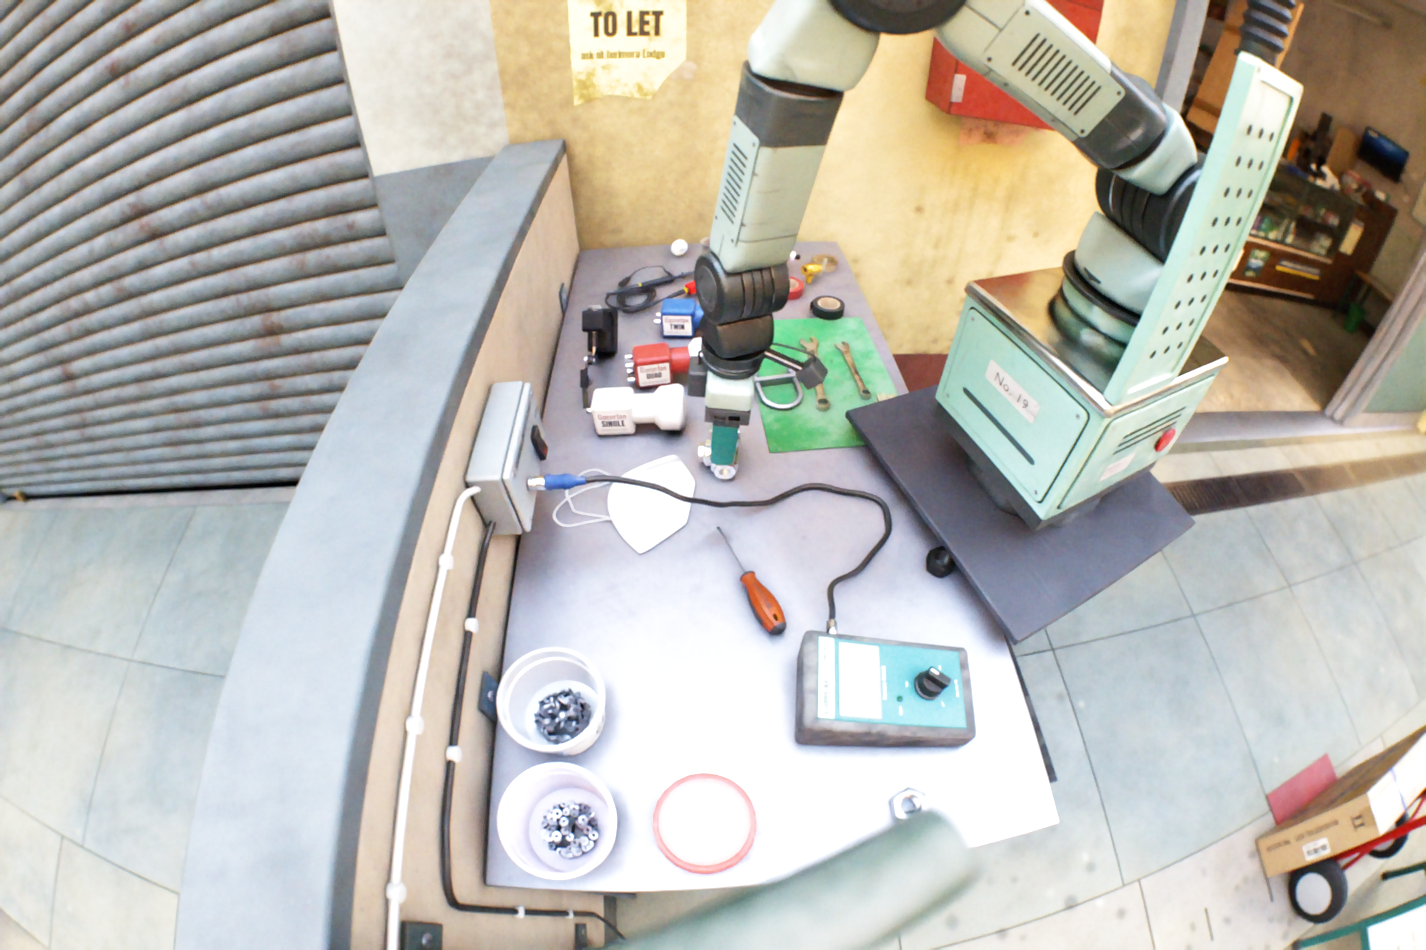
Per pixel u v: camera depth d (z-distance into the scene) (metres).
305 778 0.260
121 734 1.040
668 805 0.445
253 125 0.894
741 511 0.705
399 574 0.376
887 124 1.014
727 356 0.578
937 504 0.667
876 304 1.334
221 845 0.220
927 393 0.801
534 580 0.635
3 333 1.013
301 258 1.161
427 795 0.363
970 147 1.049
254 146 0.935
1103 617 1.427
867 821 0.464
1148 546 0.619
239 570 1.478
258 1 0.705
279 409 1.485
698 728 0.528
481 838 0.442
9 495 1.573
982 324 0.556
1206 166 0.279
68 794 0.854
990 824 0.453
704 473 0.746
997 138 1.031
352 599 0.345
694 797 0.451
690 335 0.930
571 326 0.965
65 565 1.394
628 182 1.075
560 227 0.978
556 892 0.626
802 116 0.372
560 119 0.964
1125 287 0.467
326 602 0.342
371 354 0.529
